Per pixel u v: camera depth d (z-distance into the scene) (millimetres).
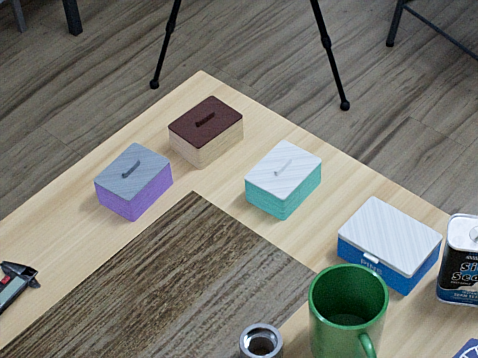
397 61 2606
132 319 1006
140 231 1090
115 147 1185
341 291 959
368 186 1119
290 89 2547
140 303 1019
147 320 1004
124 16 2810
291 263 1046
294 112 2485
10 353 981
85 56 2691
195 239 1077
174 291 1028
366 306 965
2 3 2901
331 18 2751
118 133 1202
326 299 961
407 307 998
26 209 1122
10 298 1017
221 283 1033
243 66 2621
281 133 1187
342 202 1104
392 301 1005
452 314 988
